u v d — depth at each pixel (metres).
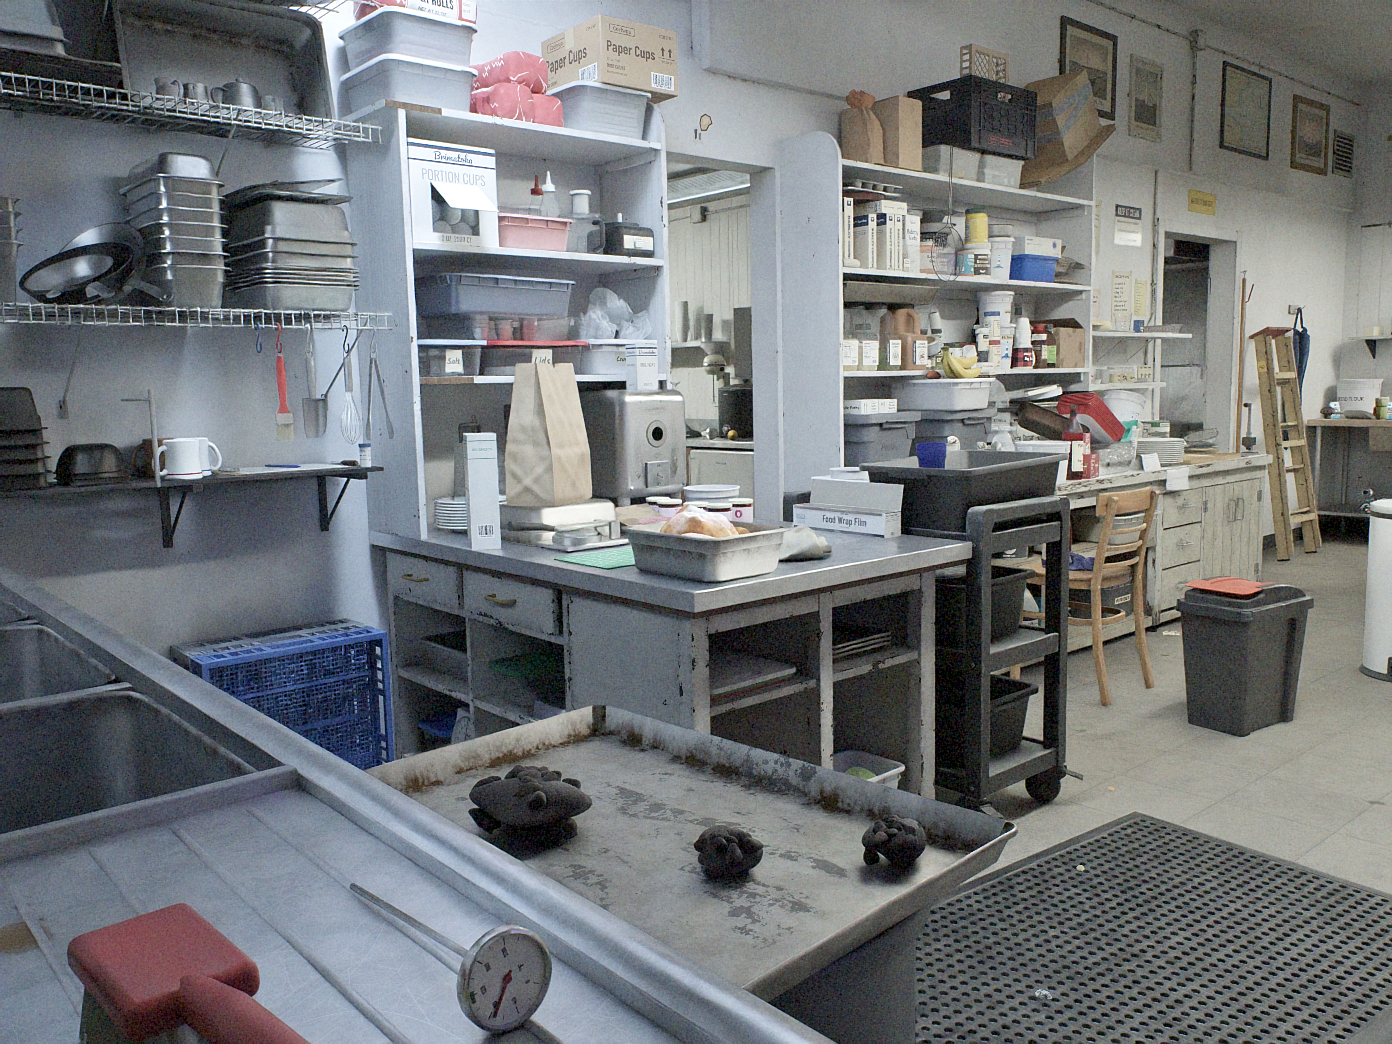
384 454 3.250
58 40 2.509
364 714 3.214
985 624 2.890
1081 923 2.497
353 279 2.950
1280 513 7.205
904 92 4.785
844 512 3.047
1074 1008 2.159
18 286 2.742
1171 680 4.481
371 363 2.991
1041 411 4.969
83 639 1.329
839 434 4.299
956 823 1.160
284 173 3.142
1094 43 5.714
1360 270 8.193
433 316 3.336
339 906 0.635
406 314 3.063
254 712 0.968
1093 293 6.002
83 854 0.716
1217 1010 2.153
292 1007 0.532
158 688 1.100
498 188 3.579
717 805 1.279
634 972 0.534
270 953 0.584
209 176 2.712
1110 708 4.122
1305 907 2.548
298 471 2.965
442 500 3.293
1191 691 3.888
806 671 2.667
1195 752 3.625
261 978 0.559
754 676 2.522
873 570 2.607
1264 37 6.832
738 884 1.076
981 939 2.431
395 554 3.330
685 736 1.445
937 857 1.127
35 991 0.553
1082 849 2.881
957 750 3.043
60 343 2.811
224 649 3.007
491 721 3.134
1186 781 3.369
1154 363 6.484
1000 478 2.981
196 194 2.680
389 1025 0.510
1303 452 7.444
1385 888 2.652
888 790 1.222
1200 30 6.352
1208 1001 2.175
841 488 3.150
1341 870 2.751
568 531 2.888
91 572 2.897
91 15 2.802
